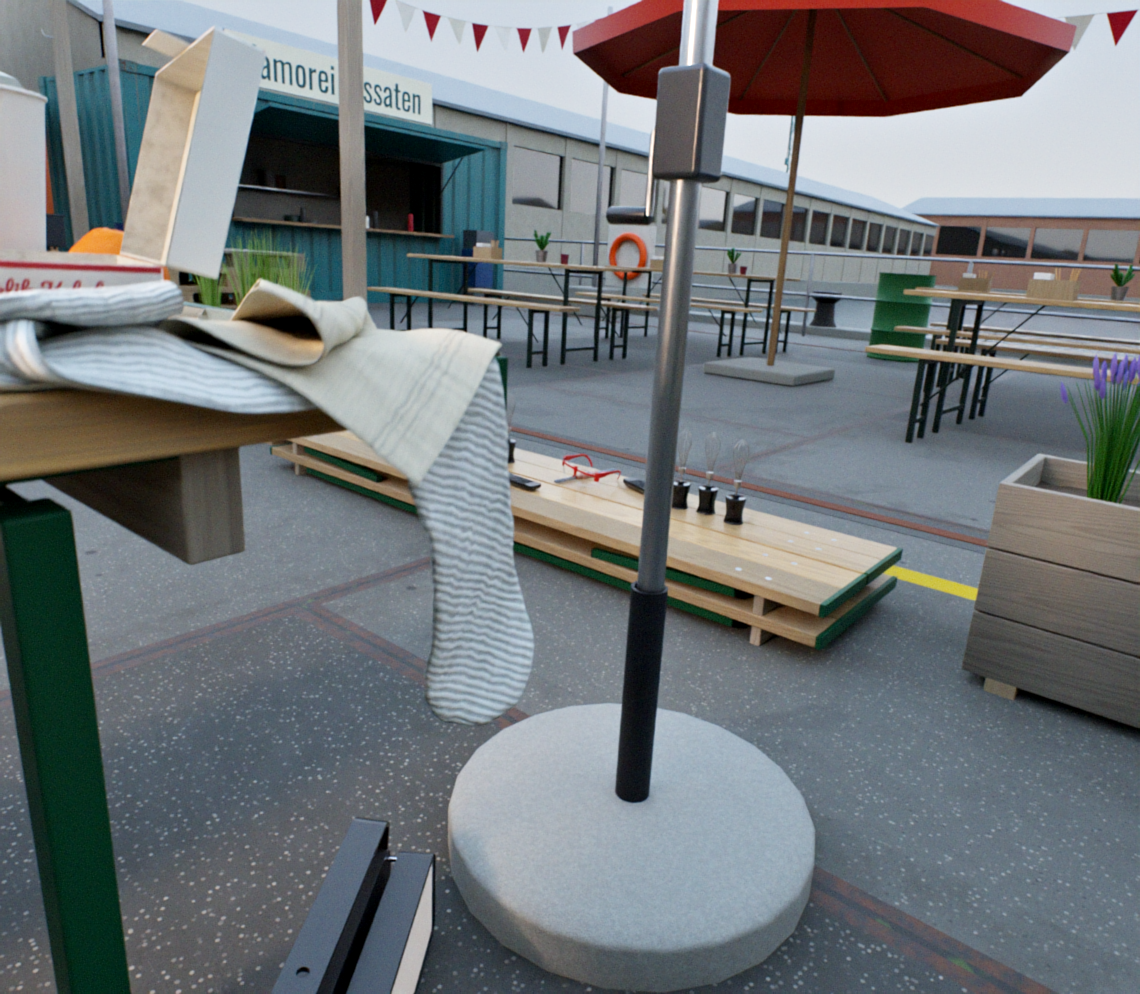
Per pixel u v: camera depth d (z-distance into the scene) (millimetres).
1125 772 1442
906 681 1718
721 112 922
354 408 329
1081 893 1145
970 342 5051
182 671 1572
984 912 1099
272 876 1081
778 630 1781
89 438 277
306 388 318
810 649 1836
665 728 1351
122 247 475
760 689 1646
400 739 1401
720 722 1517
